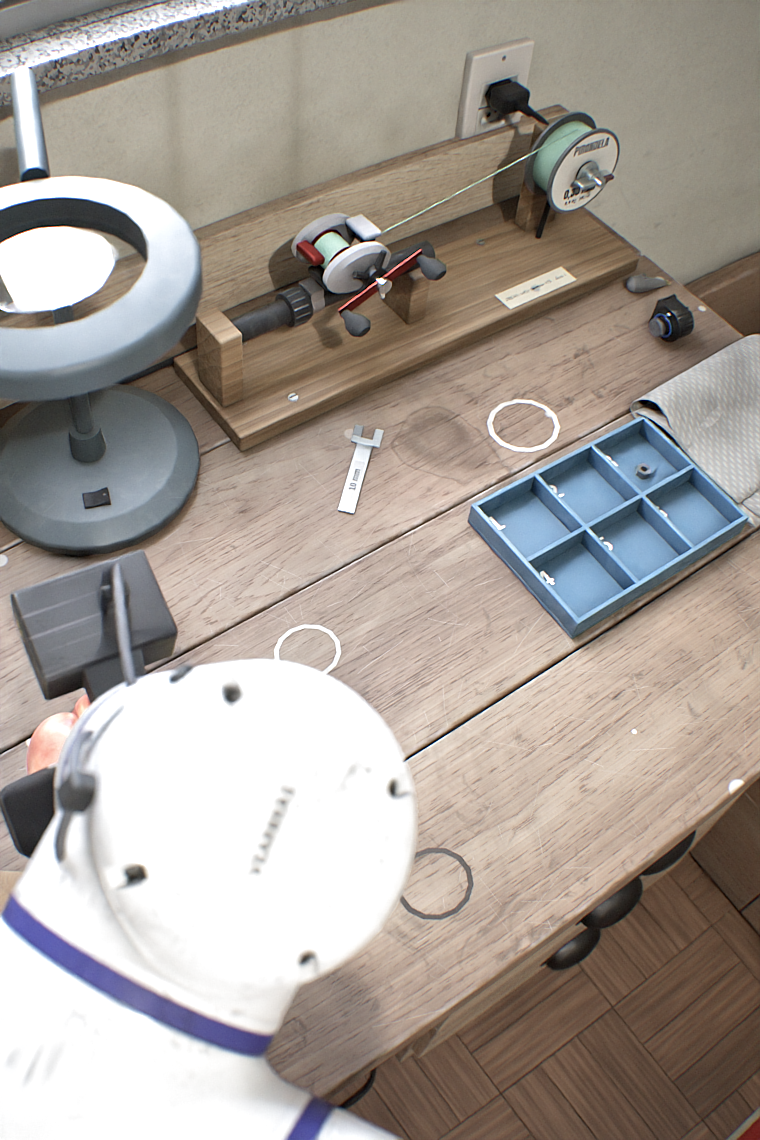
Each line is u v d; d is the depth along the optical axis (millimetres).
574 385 936
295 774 316
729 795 725
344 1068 617
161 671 762
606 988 1503
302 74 838
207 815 307
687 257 1445
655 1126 1391
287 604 797
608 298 1005
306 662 771
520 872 689
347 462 875
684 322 950
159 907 300
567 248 1016
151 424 859
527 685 767
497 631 791
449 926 668
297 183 930
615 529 843
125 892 300
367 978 648
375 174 951
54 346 419
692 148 1248
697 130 1224
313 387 895
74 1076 297
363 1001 640
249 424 869
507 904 677
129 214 464
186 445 855
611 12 983
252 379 898
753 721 757
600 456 862
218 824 307
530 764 733
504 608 802
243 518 840
